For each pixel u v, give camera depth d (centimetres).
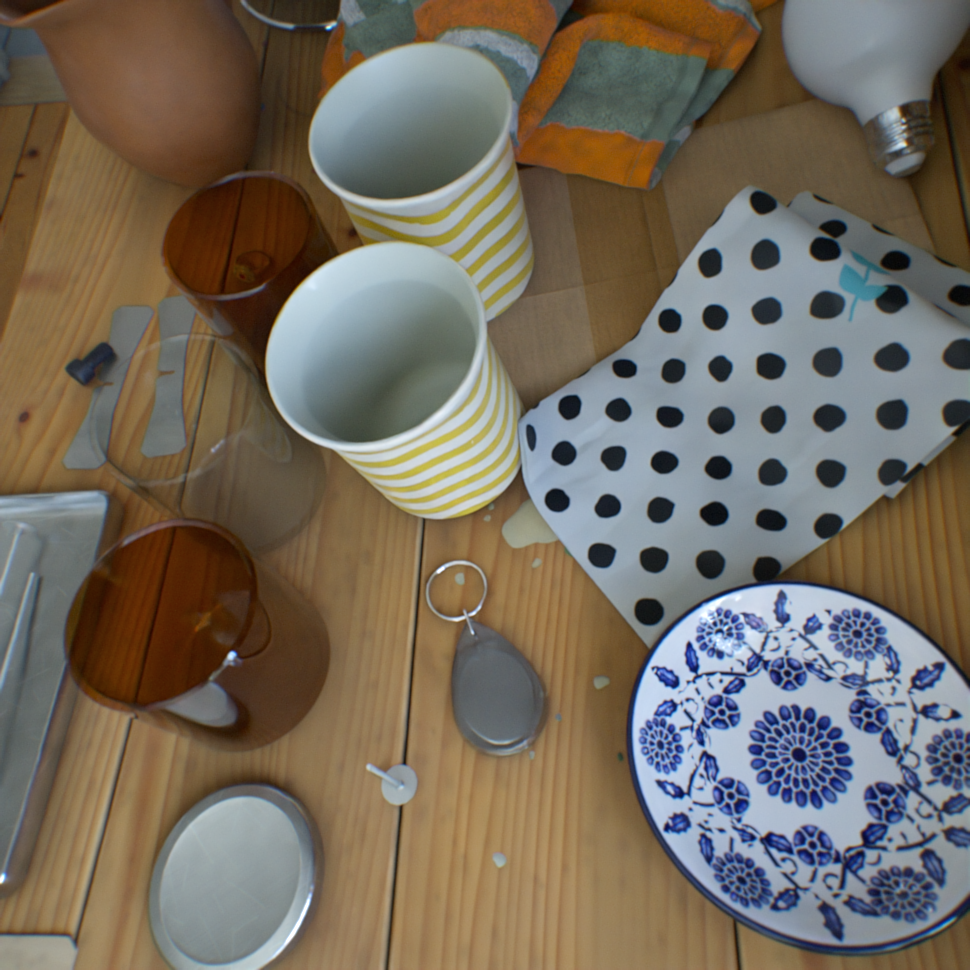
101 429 49.1
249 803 37.9
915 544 38.4
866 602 35.0
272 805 37.6
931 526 38.6
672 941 33.9
